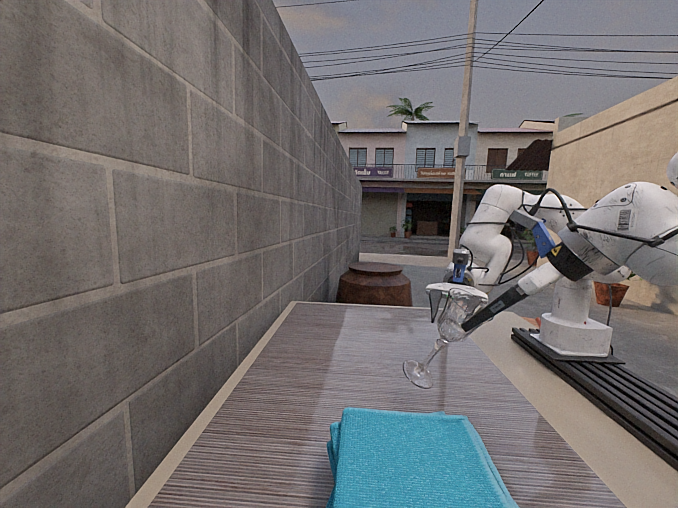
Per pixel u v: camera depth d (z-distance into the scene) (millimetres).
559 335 777
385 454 363
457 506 299
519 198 732
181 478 420
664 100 4006
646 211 315
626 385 635
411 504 301
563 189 6099
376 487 319
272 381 672
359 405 597
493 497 310
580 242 359
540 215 671
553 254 394
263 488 409
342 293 2305
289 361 766
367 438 388
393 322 1079
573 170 5814
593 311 3753
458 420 426
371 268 2276
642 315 3652
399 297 2185
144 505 381
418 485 322
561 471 453
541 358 805
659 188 319
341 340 907
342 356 803
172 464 444
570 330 760
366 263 2486
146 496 393
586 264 358
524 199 734
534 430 541
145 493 397
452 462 353
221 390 633
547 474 447
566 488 425
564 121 6368
